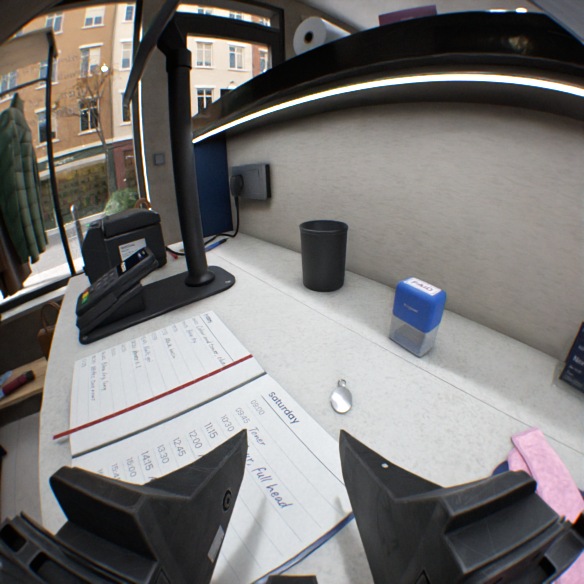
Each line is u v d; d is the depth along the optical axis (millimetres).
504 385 206
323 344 298
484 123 221
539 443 129
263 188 580
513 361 232
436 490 52
